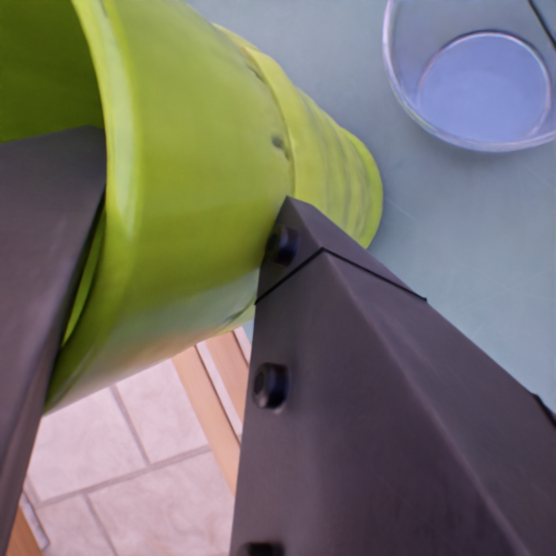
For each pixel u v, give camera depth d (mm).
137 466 1245
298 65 212
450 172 196
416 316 50
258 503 55
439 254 202
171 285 53
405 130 200
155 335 57
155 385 1186
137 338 53
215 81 58
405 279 208
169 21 52
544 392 194
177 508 1217
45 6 75
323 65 208
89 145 55
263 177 69
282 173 77
